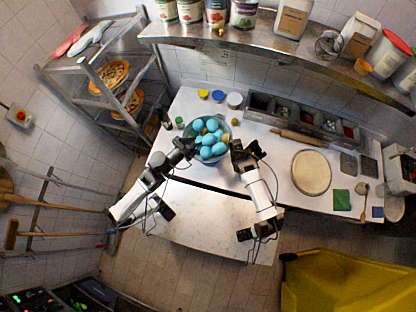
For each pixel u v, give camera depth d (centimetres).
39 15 45.4
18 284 51.7
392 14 31.3
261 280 144.5
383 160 100.9
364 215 82.5
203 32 53.2
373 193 87.6
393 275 49.1
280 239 159.3
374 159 94.0
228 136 78.2
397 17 30.8
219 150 78.1
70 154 103.5
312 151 98.9
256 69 91.6
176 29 55.1
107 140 144.5
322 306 66.6
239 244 87.3
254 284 143.3
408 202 96.1
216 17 51.5
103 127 124.3
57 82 76.6
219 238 89.0
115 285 142.4
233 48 52.9
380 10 33.2
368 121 91.4
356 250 145.1
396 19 31.8
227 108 113.7
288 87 96.2
